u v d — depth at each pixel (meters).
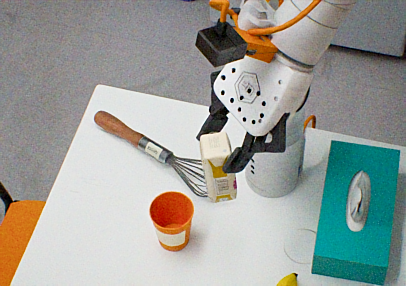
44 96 2.803
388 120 2.731
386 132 2.708
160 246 1.667
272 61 1.203
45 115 2.764
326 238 1.601
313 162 1.758
